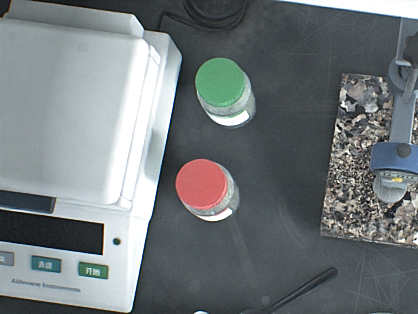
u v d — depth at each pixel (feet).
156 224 3.023
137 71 2.605
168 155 3.080
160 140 2.949
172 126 3.105
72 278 2.837
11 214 2.777
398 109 2.594
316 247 3.016
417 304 2.978
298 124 3.116
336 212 2.901
